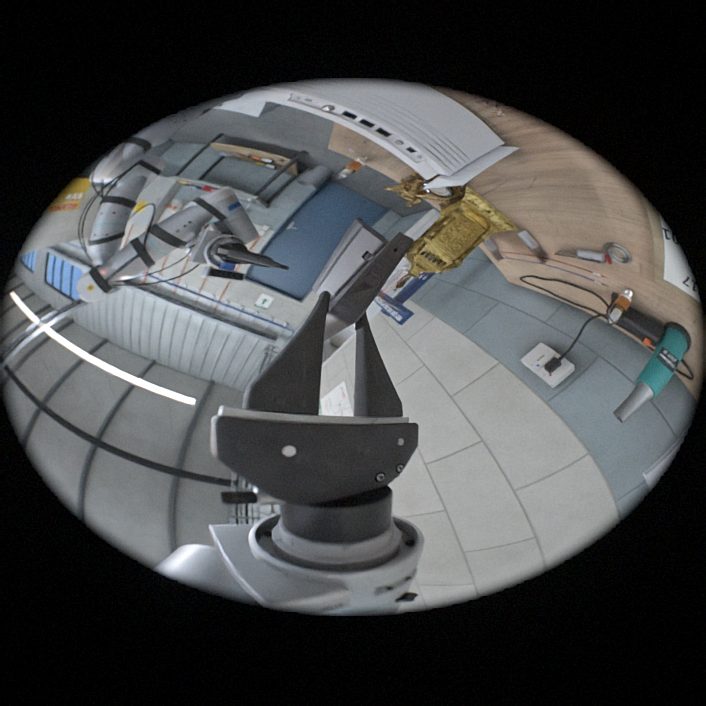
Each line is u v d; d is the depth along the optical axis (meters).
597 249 0.123
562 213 0.120
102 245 0.172
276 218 1.923
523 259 0.350
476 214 0.262
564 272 0.259
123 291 1.939
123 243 1.422
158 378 2.839
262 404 0.076
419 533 0.057
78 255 1.014
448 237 0.309
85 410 1.231
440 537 0.247
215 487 1.832
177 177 0.792
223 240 0.311
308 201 1.886
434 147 0.072
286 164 1.079
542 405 0.330
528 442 0.306
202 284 2.312
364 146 0.184
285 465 0.063
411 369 0.771
